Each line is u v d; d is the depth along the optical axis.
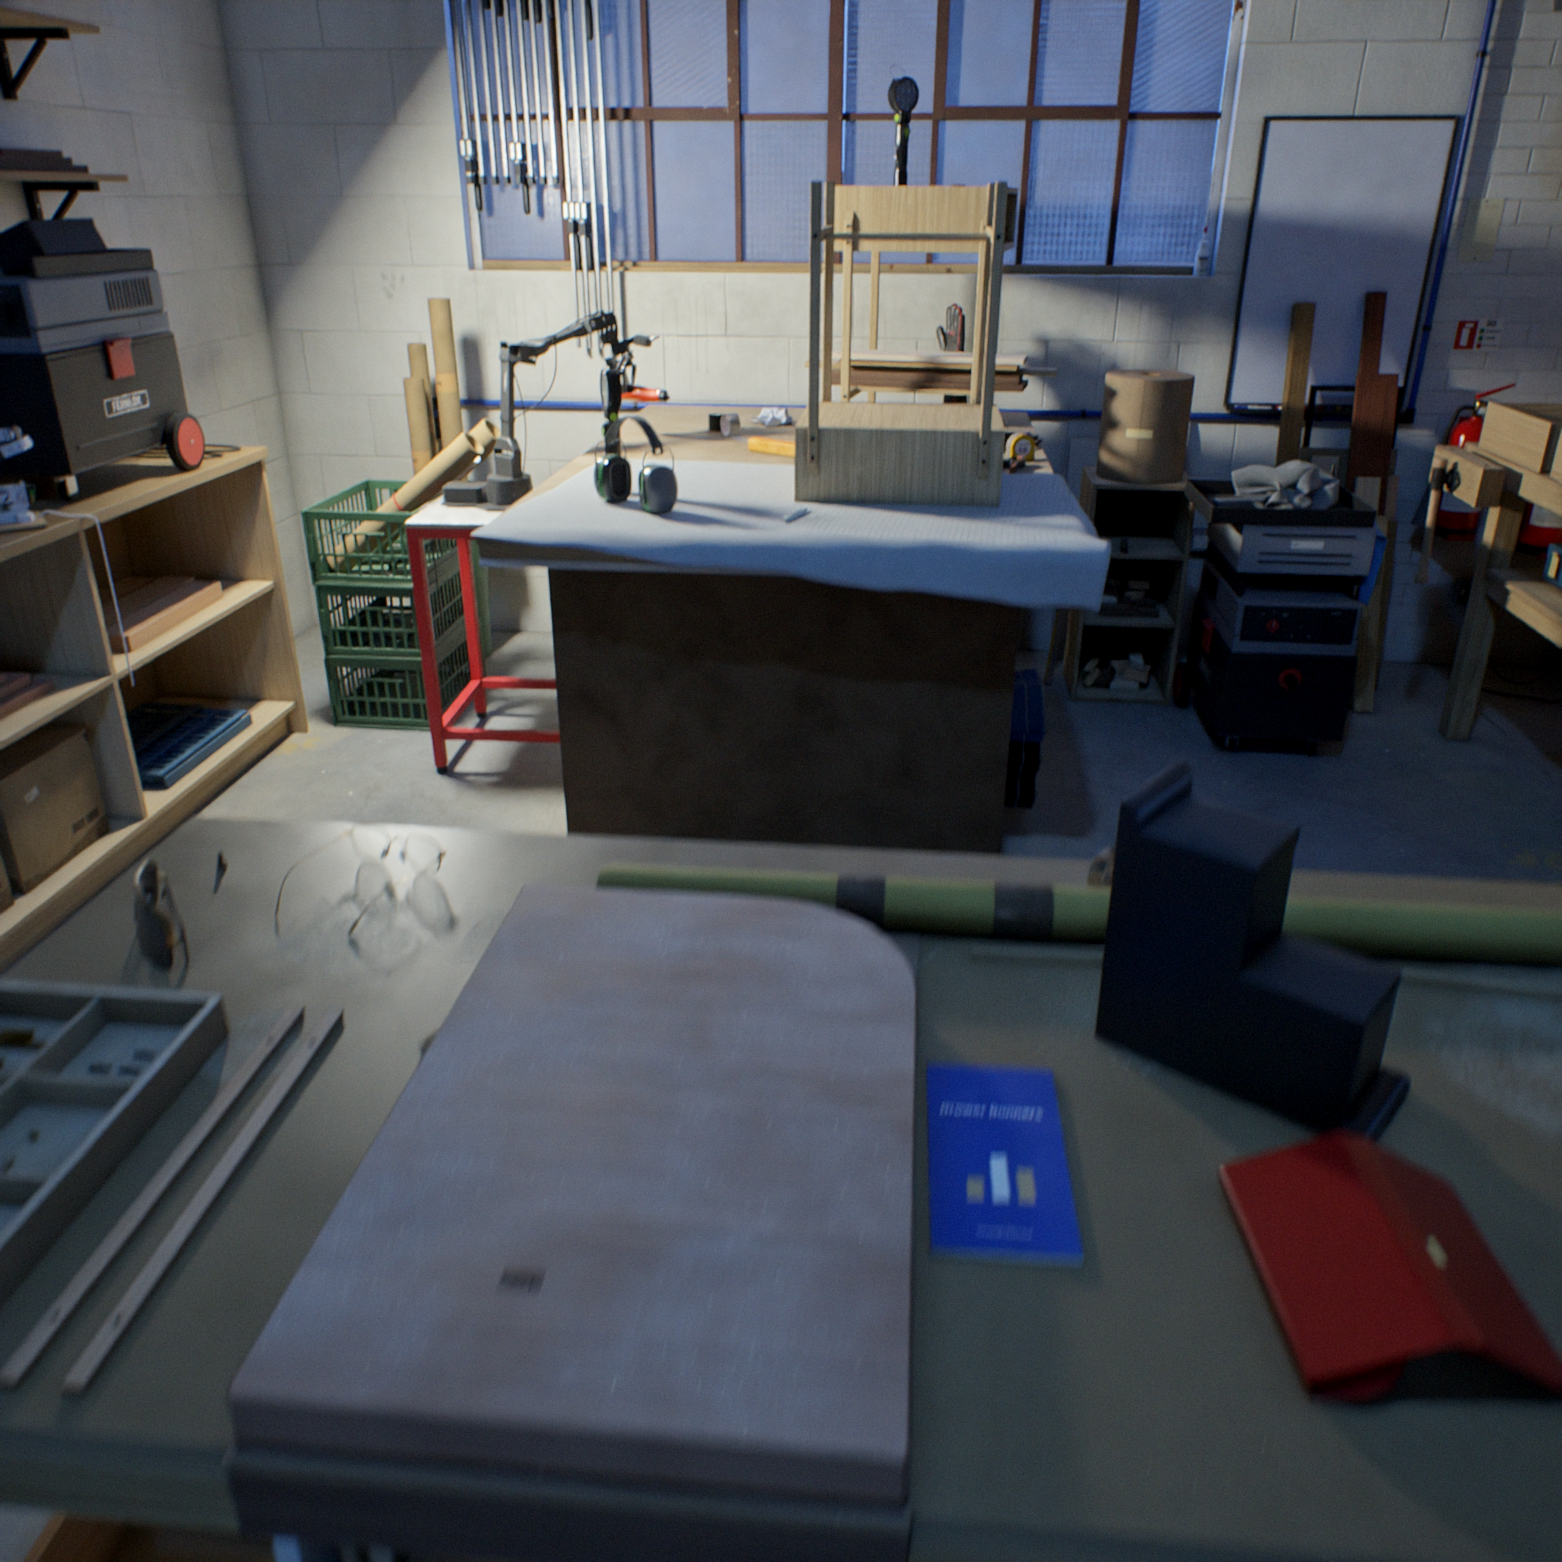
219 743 3.706
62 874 3.028
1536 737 4.107
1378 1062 1.034
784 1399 0.729
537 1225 0.851
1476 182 4.119
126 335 3.174
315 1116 1.026
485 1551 0.747
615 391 3.037
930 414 3.192
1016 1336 0.830
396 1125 0.942
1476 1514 0.719
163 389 3.325
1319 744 4.049
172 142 4.051
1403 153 4.097
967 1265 0.885
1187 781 1.079
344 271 4.591
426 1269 0.816
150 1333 0.830
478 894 1.353
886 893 1.264
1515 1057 1.102
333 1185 0.955
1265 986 0.995
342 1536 0.755
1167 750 4.002
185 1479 0.775
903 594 2.885
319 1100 1.044
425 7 4.220
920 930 1.289
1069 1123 1.021
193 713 3.840
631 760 3.124
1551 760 3.939
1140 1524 0.713
